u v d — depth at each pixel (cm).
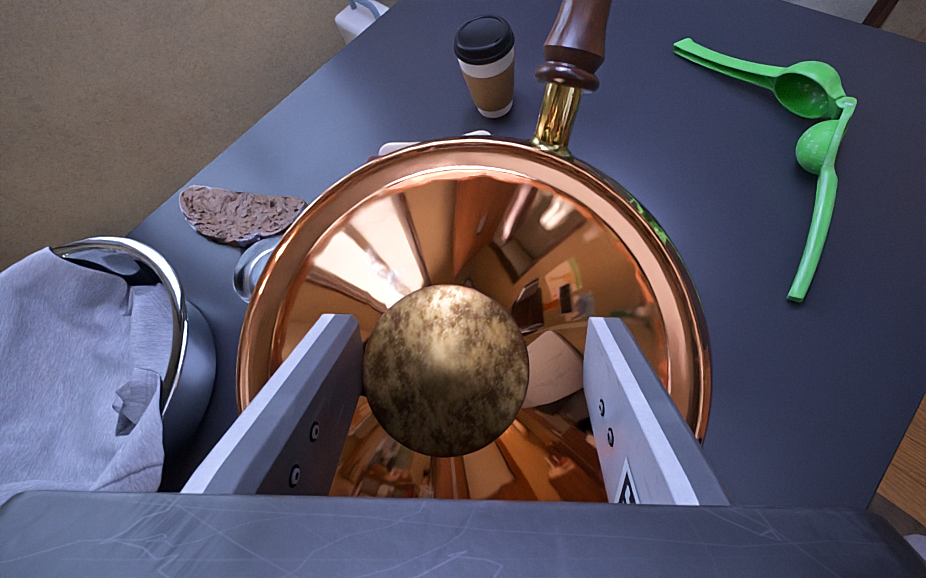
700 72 52.1
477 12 63.6
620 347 9.3
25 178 79.1
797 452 34.3
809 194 43.3
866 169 43.4
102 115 82.4
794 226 42.1
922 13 112.2
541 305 11.4
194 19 84.8
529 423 10.7
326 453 8.7
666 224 44.4
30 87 73.0
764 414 35.8
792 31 52.5
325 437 8.7
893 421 34.1
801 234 41.7
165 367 43.9
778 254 41.2
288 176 55.8
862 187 42.7
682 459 6.4
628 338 9.7
